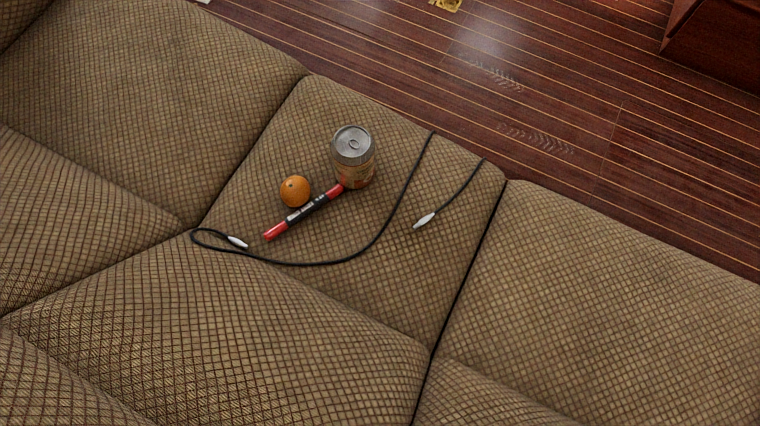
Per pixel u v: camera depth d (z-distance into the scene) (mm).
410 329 663
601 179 1220
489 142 1255
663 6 1465
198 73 820
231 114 791
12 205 570
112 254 585
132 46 842
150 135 767
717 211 1192
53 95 797
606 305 678
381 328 629
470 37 1393
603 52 1384
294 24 1397
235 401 442
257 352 504
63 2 877
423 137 791
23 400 313
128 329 470
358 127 654
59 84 806
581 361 644
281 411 450
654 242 736
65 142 759
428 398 562
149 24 861
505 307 673
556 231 722
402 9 1429
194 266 600
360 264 692
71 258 540
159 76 816
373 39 1381
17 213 561
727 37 1234
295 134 780
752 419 619
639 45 1399
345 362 539
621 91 1331
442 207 724
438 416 529
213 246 651
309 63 1342
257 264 664
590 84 1337
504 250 713
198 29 861
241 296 578
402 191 735
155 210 688
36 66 821
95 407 338
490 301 680
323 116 792
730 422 617
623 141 1266
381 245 704
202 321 515
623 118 1295
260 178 748
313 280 682
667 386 634
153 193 732
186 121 779
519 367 639
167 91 803
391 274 687
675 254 725
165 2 892
